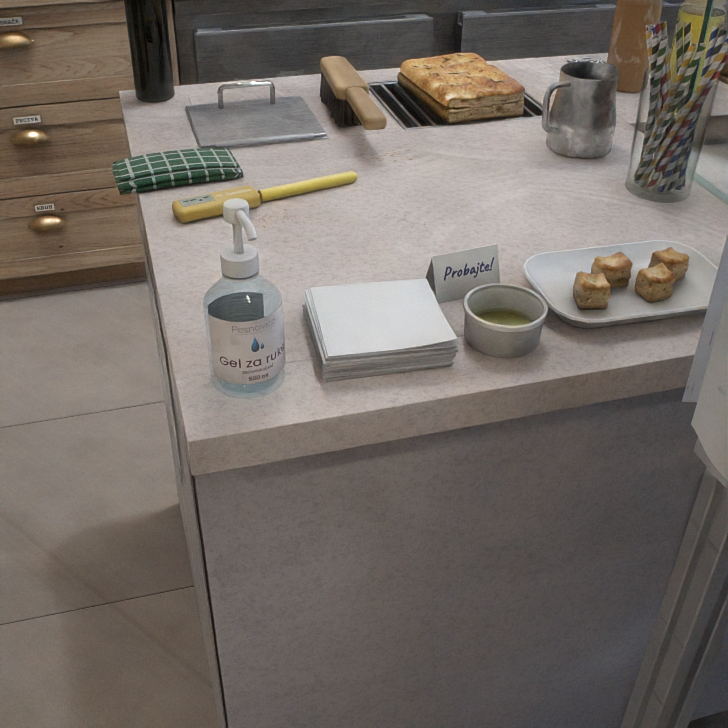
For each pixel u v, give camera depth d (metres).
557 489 0.999
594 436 0.966
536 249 1.028
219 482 0.853
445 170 1.202
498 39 2.524
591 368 0.842
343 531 0.940
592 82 1.184
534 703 1.254
